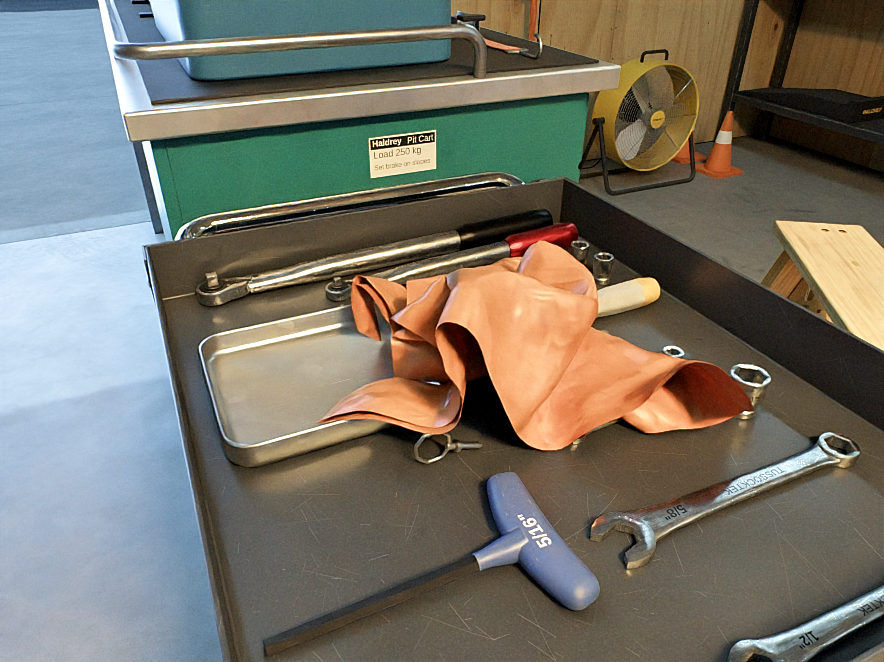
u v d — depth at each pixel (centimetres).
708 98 368.5
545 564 35.5
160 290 62.5
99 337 206.2
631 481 42.9
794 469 42.9
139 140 68.4
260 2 74.8
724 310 58.1
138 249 260.6
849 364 48.2
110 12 86.3
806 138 372.8
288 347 55.6
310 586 36.2
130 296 228.5
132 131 67.6
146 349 200.6
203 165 74.1
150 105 69.2
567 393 48.0
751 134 396.0
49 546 137.9
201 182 74.9
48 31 748.1
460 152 86.9
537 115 89.0
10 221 284.1
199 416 48.4
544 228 70.4
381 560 37.6
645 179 331.1
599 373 49.0
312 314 56.7
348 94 75.1
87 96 480.3
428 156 85.1
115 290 232.1
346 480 43.0
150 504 147.8
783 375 52.9
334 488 42.4
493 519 40.2
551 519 40.2
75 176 333.2
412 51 84.8
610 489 42.3
